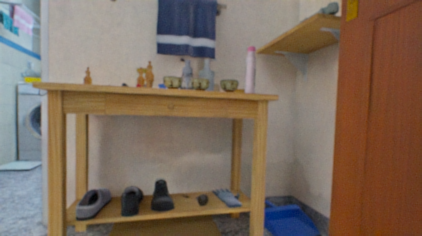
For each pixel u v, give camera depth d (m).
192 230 1.083
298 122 1.390
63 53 1.101
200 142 1.291
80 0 1.107
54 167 0.784
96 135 1.156
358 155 0.672
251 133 1.365
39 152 2.518
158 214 0.927
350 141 0.702
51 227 0.792
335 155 0.761
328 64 1.157
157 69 1.212
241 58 1.324
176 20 1.127
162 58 1.215
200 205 1.021
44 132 1.099
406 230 0.536
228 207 1.007
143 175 1.223
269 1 1.348
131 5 1.164
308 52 1.277
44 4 1.071
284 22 1.379
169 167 1.255
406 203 0.538
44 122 1.097
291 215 1.284
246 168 1.369
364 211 0.648
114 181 1.189
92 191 1.014
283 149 1.423
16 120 2.473
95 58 1.136
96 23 1.129
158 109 0.863
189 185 1.288
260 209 0.987
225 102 0.927
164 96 0.866
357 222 0.665
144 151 1.218
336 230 0.750
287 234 1.099
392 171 0.572
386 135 0.589
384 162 0.593
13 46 2.398
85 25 1.118
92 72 1.136
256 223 0.986
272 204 1.307
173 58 1.229
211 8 1.164
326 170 1.158
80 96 0.799
